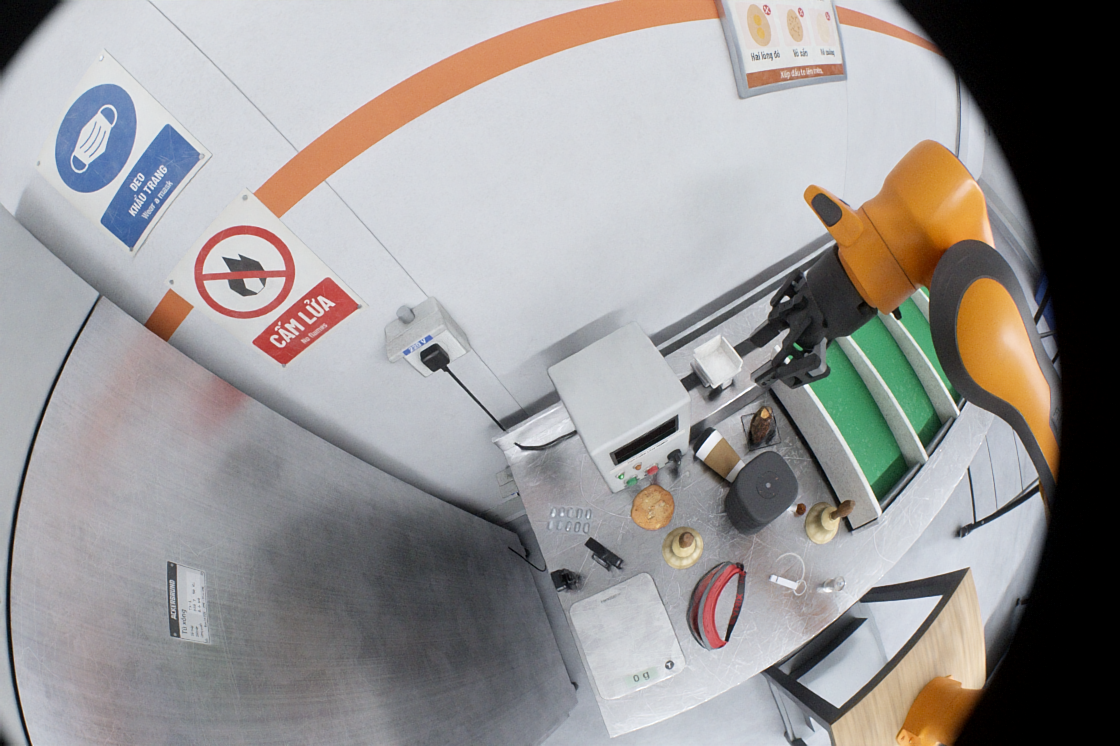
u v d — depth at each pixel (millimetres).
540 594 1463
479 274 616
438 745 474
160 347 417
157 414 377
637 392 572
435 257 568
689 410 559
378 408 799
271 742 264
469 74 354
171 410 403
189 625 281
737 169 532
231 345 562
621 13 290
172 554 313
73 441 239
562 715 911
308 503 583
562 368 653
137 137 247
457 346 651
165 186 322
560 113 422
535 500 825
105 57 121
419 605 695
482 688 691
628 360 602
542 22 303
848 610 725
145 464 331
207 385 487
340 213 465
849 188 582
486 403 890
